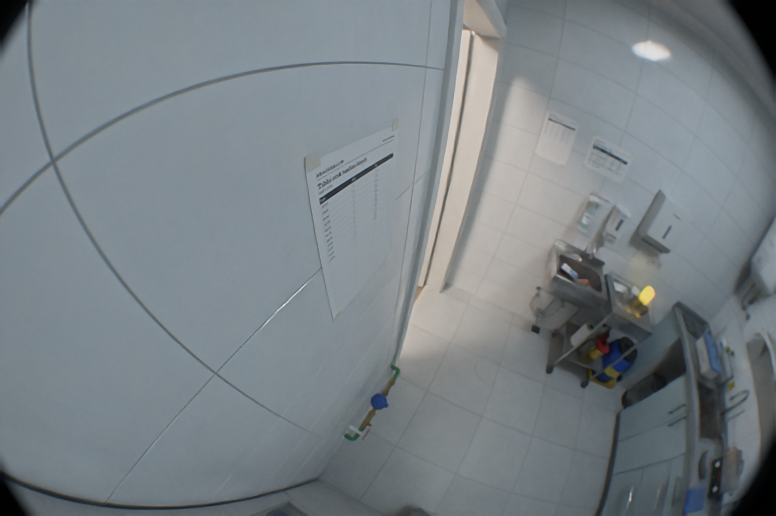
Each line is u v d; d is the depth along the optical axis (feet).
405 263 2.409
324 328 1.388
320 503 2.127
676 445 1.318
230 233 0.615
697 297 2.619
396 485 3.625
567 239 4.625
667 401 2.274
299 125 0.667
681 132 1.712
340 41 0.609
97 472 0.207
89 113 0.170
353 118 0.869
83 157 0.196
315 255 1.039
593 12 1.598
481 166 4.891
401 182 1.540
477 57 3.161
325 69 0.630
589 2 1.500
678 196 2.343
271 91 0.522
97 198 0.254
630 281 3.991
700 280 2.451
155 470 0.453
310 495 2.233
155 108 0.294
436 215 5.620
